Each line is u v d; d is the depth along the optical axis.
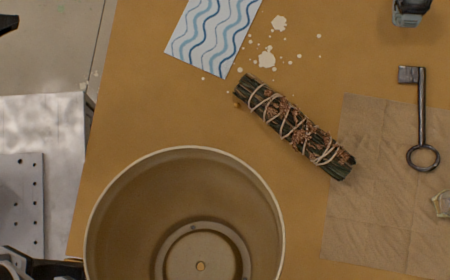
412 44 0.816
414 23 0.768
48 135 1.132
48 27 1.661
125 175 0.512
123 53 0.817
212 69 0.810
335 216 0.779
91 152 0.796
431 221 0.777
